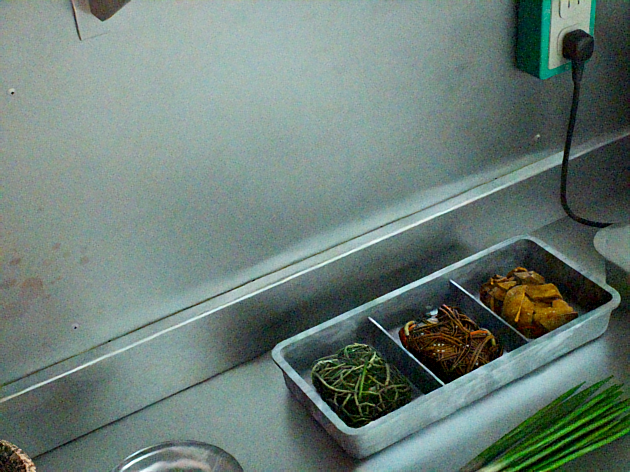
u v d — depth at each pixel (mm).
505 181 1141
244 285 1022
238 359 1042
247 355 1046
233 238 991
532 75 1069
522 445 891
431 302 1079
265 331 1044
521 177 1145
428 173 1090
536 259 1110
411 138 1054
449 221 1113
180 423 985
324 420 947
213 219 968
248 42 900
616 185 1239
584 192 1213
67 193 874
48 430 956
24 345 921
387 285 1108
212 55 887
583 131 1191
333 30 942
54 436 963
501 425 952
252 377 1030
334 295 1072
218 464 908
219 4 868
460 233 1131
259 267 1025
